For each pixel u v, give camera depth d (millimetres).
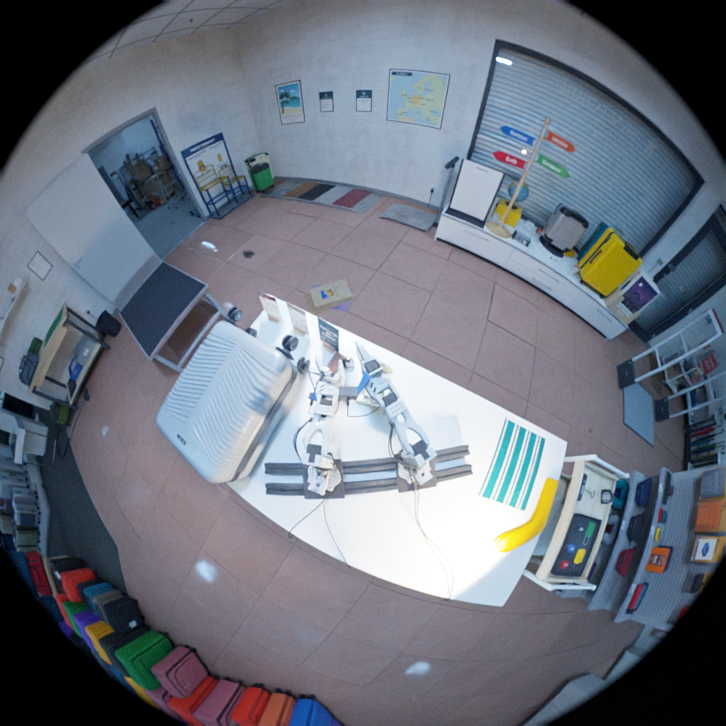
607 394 1532
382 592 956
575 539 462
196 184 2106
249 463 616
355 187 2895
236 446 521
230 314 693
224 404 548
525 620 674
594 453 1289
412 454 457
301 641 707
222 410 539
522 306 1959
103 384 1484
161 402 1467
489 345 1749
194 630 557
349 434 742
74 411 1276
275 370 601
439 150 1876
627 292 1254
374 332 1779
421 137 1815
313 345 885
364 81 1321
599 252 1275
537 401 1532
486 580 484
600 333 1859
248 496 630
